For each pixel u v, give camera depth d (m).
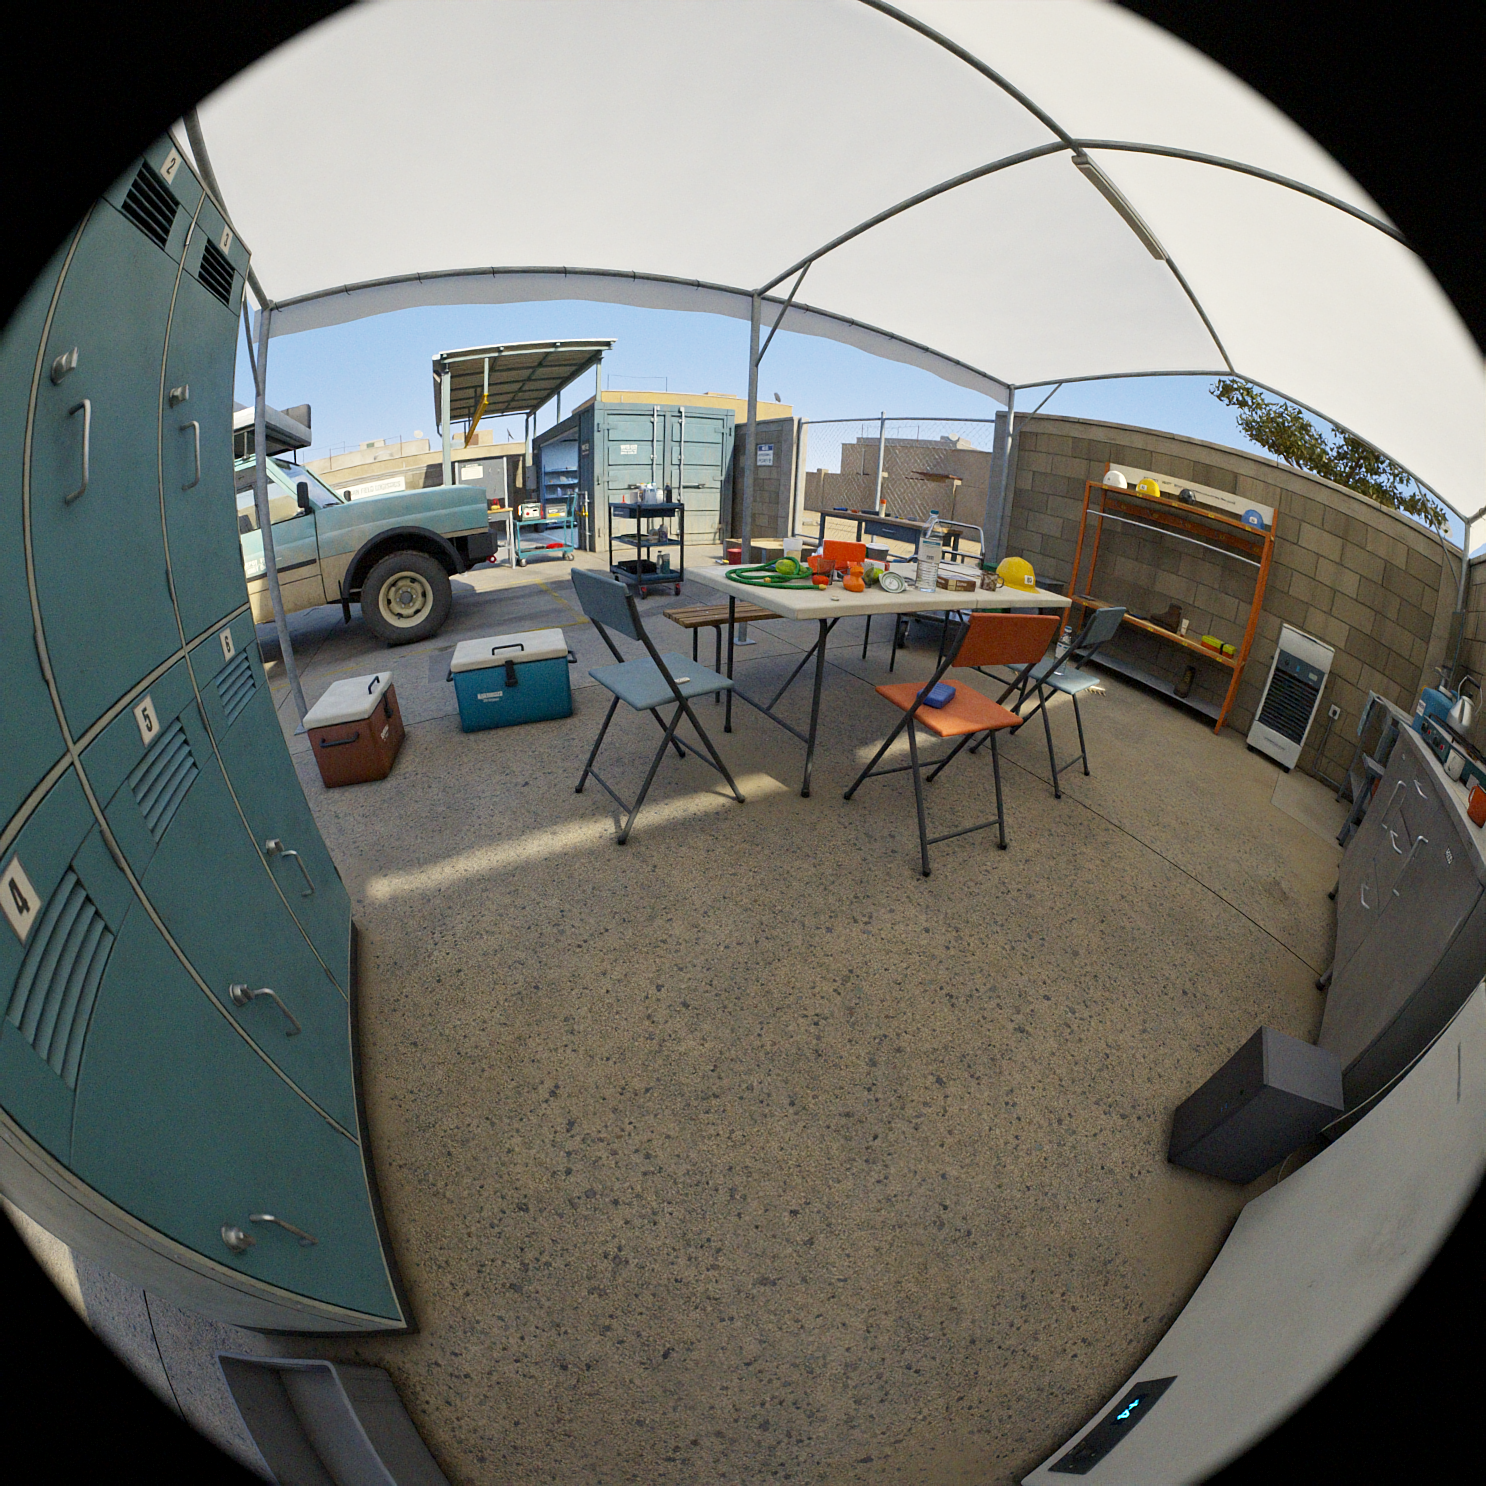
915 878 1.604
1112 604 3.746
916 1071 1.025
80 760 0.242
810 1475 0.256
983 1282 0.577
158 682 0.425
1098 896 1.500
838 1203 0.767
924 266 1.939
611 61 0.464
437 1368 0.366
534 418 10.714
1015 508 4.320
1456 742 0.564
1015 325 2.395
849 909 1.486
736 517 8.697
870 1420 0.356
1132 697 3.293
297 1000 0.682
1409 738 0.780
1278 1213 0.333
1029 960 1.291
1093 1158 0.760
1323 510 1.755
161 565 0.413
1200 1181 0.611
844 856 1.695
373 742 1.879
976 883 1.580
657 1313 0.564
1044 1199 0.706
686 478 7.908
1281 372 1.347
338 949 0.991
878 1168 0.828
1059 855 1.697
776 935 1.395
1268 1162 0.497
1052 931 1.380
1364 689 1.818
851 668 3.282
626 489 7.558
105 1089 0.150
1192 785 2.173
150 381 0.248
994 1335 0.470
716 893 1.531
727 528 8.654
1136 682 3.647
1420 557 1.051
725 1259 0.669
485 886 1.489
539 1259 0.627
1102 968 1.235
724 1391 0.430
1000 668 3.533
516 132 0.731
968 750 2.379
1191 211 0.605
